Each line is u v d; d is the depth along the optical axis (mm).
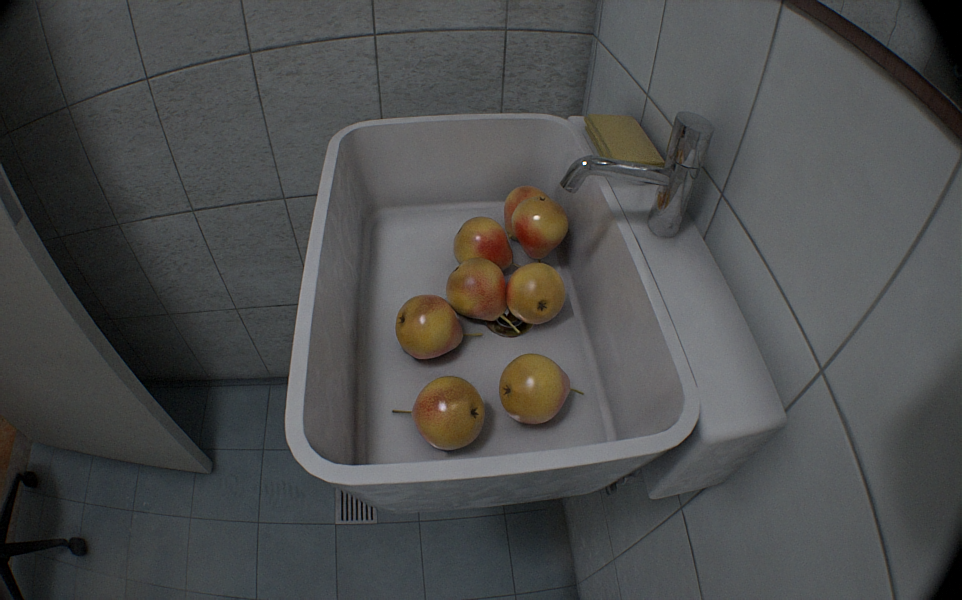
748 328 395
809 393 309
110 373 756
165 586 919
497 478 327
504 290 534
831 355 283
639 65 552
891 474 210
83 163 723
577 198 579
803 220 306
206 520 1050
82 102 627
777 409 342
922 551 165
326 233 473
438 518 1097
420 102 767
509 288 528
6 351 707
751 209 376
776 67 300
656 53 501
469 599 972
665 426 364
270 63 672
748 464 392
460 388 432
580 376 514
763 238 363
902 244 205
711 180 437
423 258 620
